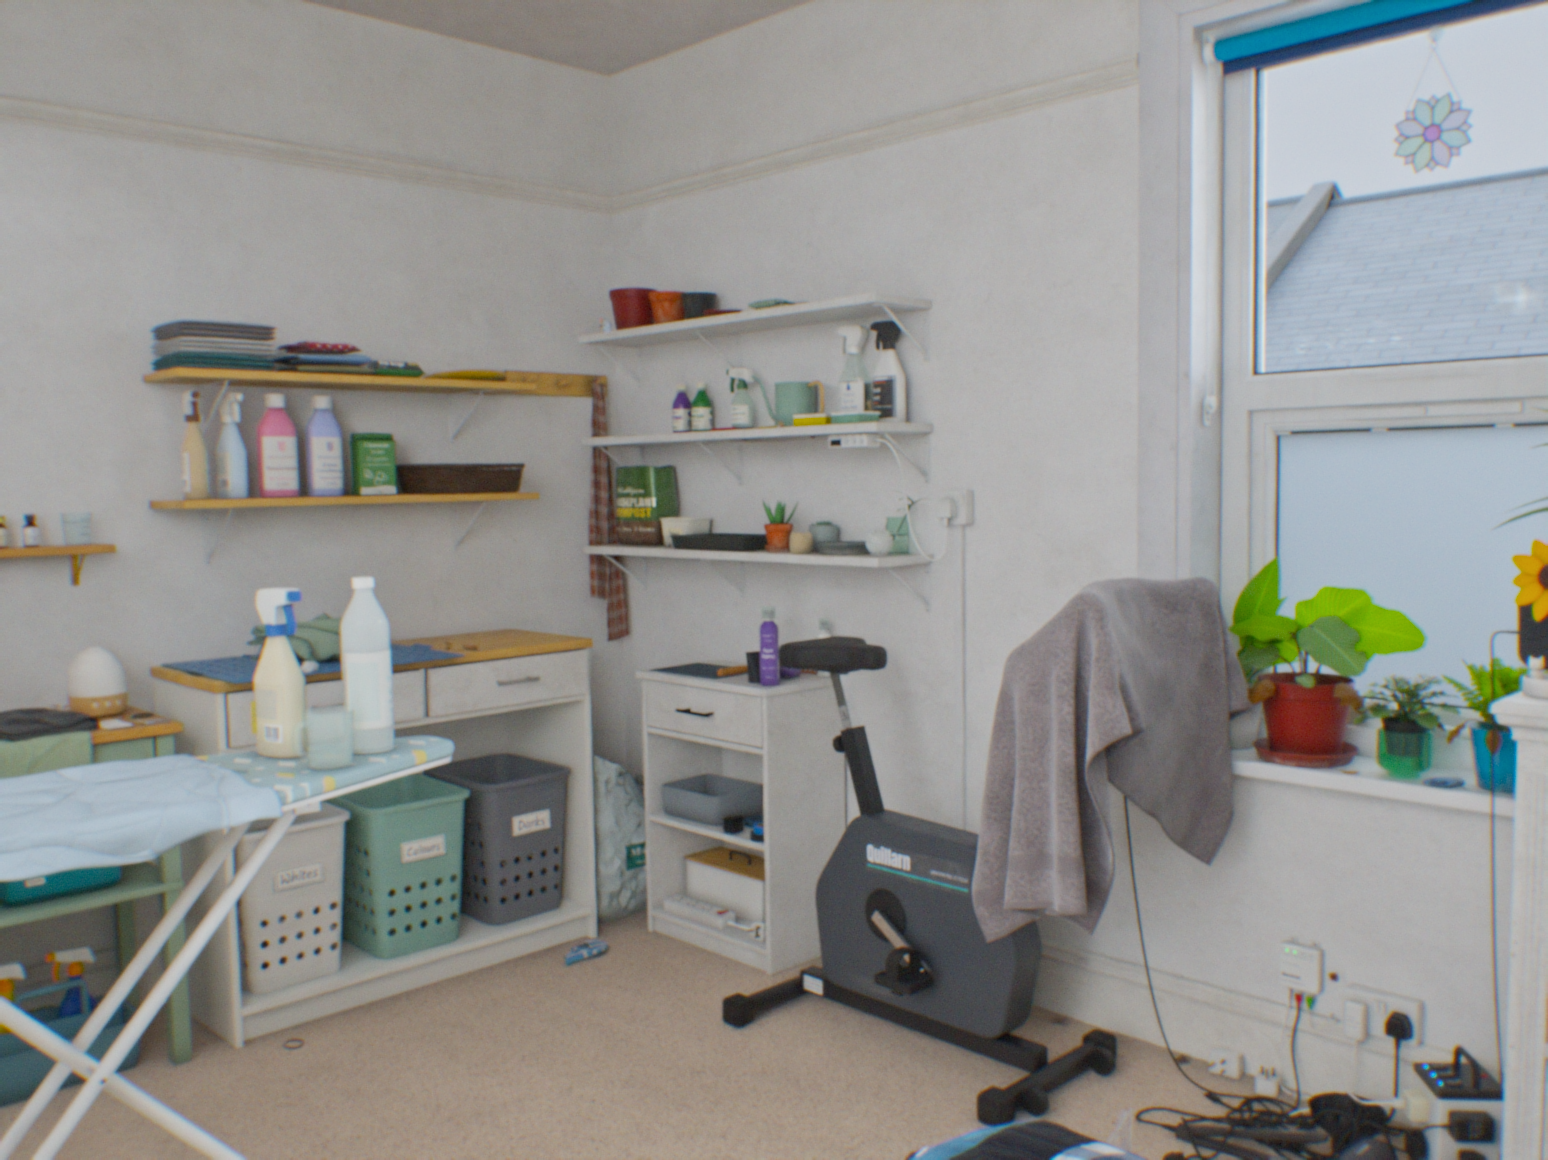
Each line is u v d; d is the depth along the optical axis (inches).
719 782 153.25
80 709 117.85
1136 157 114.38
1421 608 106.51
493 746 156.32
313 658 126.77
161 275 128.55
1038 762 96.45
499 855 141.54
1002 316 125.48
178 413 130.32
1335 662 103.28
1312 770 103.95
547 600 162.17
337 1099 110.12
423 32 146.89
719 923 143.03
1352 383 107.40
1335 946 106.54
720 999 130.43
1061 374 121.29
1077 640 94.04
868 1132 103.32
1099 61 116.26
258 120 134.46
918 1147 100.85
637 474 157.53
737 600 154.69
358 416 143.70
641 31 148.60
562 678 143.12
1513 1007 76.60
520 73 155.93
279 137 135.09
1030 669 96.61
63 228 122.18
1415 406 104.51
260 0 133.97
